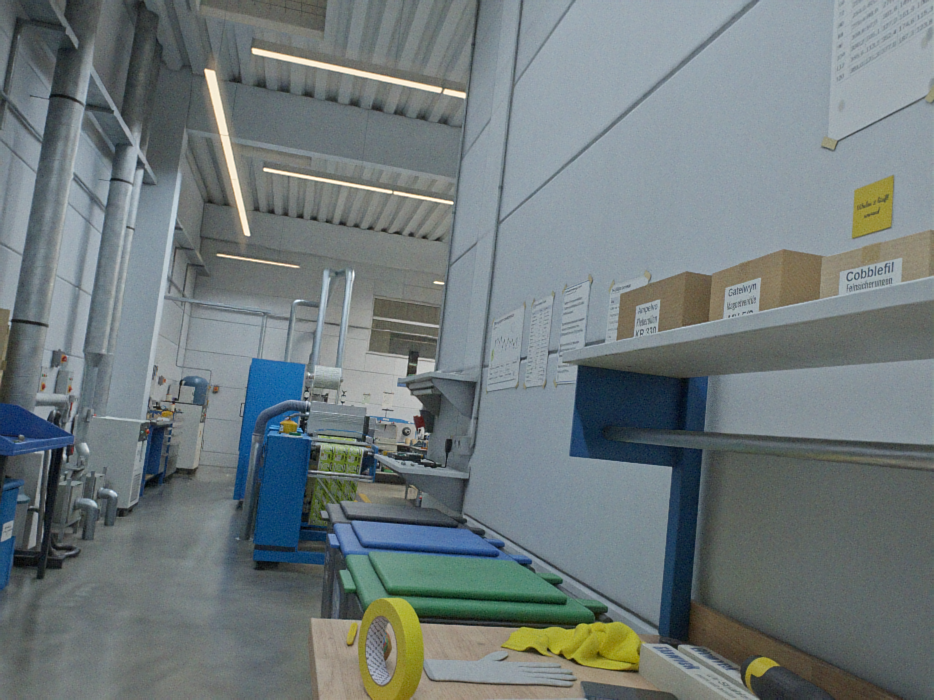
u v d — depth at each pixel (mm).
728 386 1368
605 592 1751
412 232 14874
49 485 4895
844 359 934
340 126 8898
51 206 5047
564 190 2415
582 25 2451
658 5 1884
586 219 2188
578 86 2412
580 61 2424
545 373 2361
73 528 6431
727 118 1491
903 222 1011
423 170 9101
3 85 4709
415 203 12876
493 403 2919
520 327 2690
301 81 8373
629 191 1913
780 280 868
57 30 4816
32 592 4353
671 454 1394
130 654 3513
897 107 1046
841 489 1060
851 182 1120
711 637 1281
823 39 1227
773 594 1173
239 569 5570
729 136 1475
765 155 1347
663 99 1787
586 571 1870
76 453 7212
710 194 1518
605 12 2254
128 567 5239
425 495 4007
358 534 2122
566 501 2058
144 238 8237
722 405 1379
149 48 7169
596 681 1066
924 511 919
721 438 991
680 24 1749
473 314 3452
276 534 5666
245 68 8197
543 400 2352
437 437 3894
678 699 1012
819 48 1235
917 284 595
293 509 5708
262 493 5663
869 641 976
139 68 7106
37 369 5017
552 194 2532
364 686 946
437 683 986
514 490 2521
